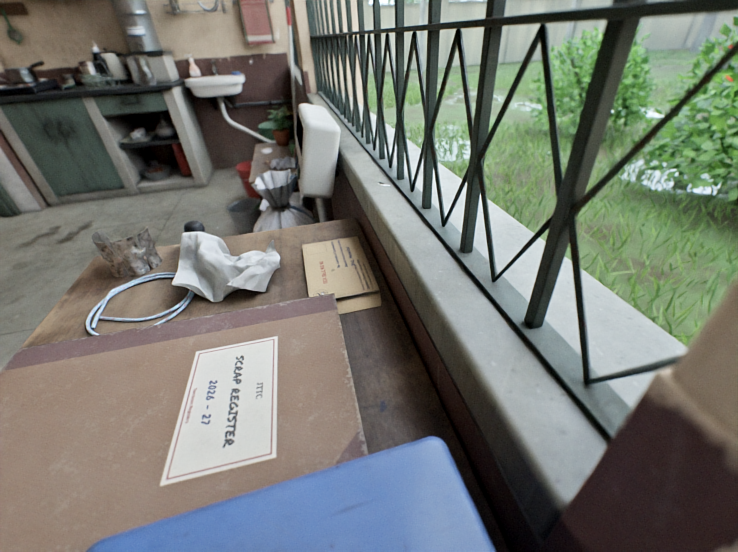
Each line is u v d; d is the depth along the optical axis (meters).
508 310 0.272
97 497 0.236
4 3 2.448
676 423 0.097
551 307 0.280
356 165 0.609
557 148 0.202
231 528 0.159
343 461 0.248
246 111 3.199
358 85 1.450
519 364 0.234
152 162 3.162
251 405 0.290
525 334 0.250
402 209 0.448
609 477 0.127
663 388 0.099
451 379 0.281
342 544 0.152
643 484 0.112
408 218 0.426
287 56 3.041
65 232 2.395
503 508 0.225
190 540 0.156
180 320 0.384
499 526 0.231
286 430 0.270
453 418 0.293
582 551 0.150
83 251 2.156
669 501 0.104
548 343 0.242
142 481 0.243
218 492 0.235
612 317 0.267
